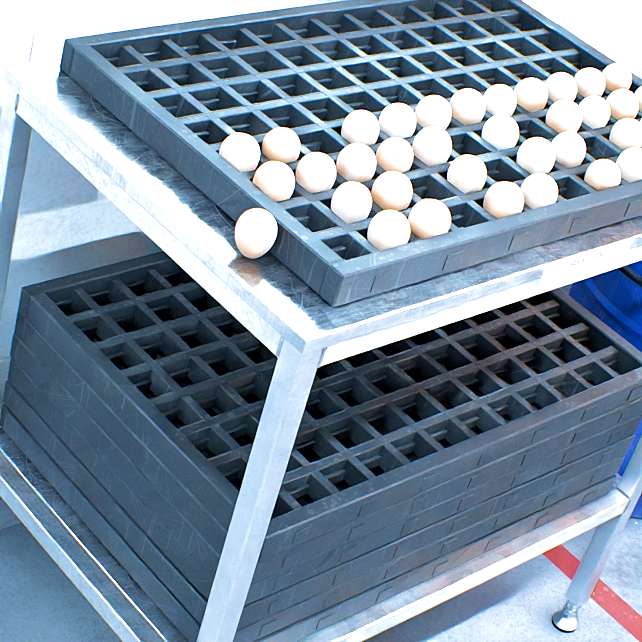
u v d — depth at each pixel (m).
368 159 1.734
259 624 1.883
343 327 1.560
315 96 1.880
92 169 1.749
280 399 1.588
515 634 2.509
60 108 1.778
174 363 1.996
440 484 1.975
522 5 2.257
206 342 2.075
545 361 2.211
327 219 1.662
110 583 1.978
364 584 2.004
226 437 1.899
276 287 1.588
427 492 1.962
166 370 1.993
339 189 1.671
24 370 2.080
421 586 2.109
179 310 2.106
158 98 1.787
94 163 1.743
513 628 2.520
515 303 2.311
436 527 2.041
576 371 2.206
